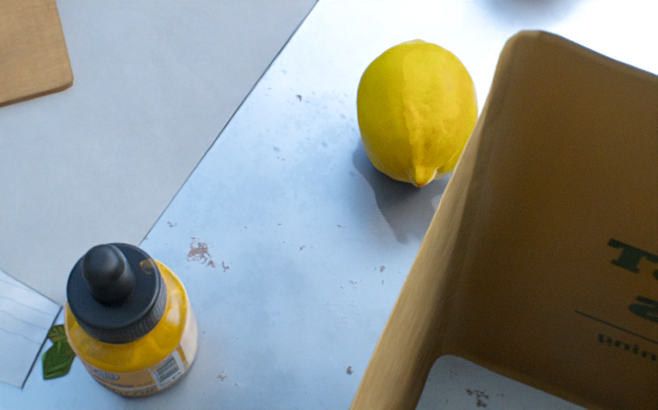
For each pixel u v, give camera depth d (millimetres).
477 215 346
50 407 454
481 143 296
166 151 507
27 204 493
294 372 460
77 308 405
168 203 495
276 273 480
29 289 476
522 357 433
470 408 453
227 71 525
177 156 506
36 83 518
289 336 467
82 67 527
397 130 459
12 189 496
